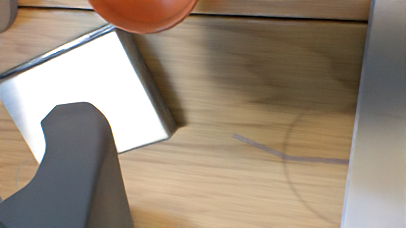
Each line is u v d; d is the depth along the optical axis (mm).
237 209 276
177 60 251
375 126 217
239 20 231
